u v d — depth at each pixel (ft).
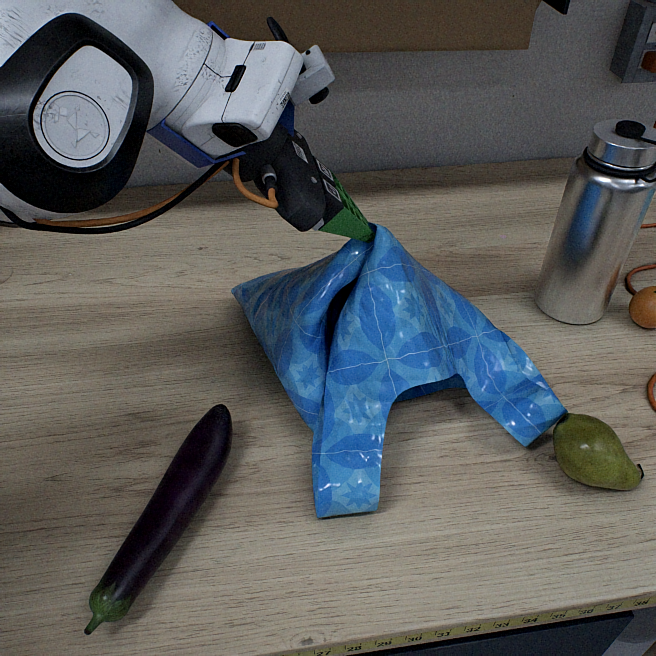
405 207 3.168
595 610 1.708
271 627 1.604
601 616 1.916
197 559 1.742
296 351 1.916
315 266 2.021
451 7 2.345
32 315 2.522
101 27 1.159
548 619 1.700
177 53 1.277
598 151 2.075
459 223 3.057
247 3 2.231
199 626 1.605
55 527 1.814
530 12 2.404
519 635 1.875
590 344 2.411
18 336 2.427
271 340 2.054
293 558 1.746
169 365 2.313
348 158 3.464
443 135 3.456
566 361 2.340
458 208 3.163
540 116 3.466
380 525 1.824
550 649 2.011
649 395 2.192
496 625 1.671
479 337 2.157
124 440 2.052
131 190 3.282
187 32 1.295
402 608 1.643
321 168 1.716
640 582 1.699
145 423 2.106
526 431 1.933
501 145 3.555
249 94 1.265
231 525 1.822
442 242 2.932
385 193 3.273
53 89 1.082
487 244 2.921
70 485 1.921
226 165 1.497
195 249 2.878
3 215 1.357
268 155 1.496
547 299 2.491
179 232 2.984
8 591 1.671
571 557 1.753
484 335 2.169
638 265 2.802
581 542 1.787
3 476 1.944
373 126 3.356
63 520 1.831
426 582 1.696
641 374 2.291
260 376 2.273
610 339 2.433
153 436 2.065
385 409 1.840
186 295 2.624
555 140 3.586
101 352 2.363
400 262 1.838
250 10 2.245
